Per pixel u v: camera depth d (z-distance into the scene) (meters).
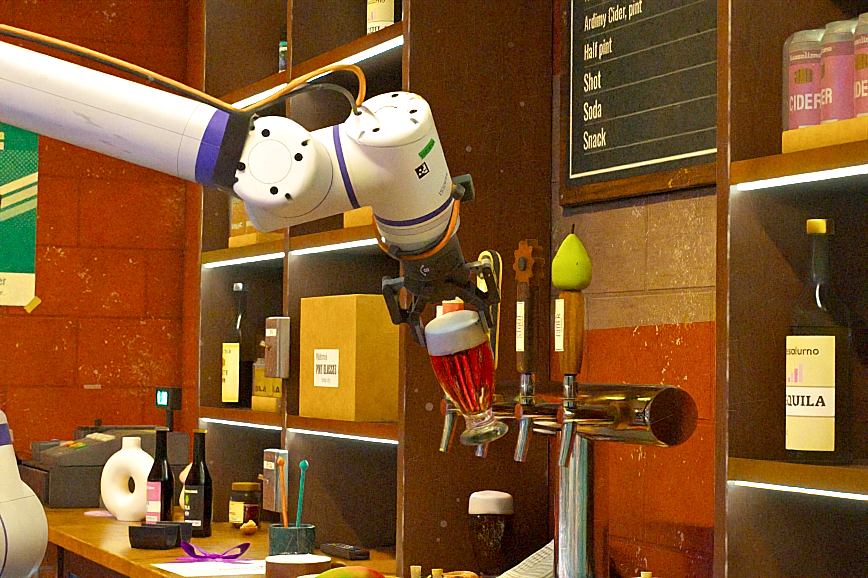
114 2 5.559
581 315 2.585
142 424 5.556
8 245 5.415
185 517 4.073
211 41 4.461
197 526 4.060
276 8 4.527
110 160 5.541
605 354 3.184
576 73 3.259
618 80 3.119
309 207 2.098
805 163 2.164
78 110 2.055
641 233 3.081
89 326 5.502
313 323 3.740
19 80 2.062
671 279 2.988
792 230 2.347
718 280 2.329
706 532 2.873
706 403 2.883
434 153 2.168
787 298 2.342
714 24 2.846
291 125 2.010
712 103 2.846
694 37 2.899
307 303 3.774
